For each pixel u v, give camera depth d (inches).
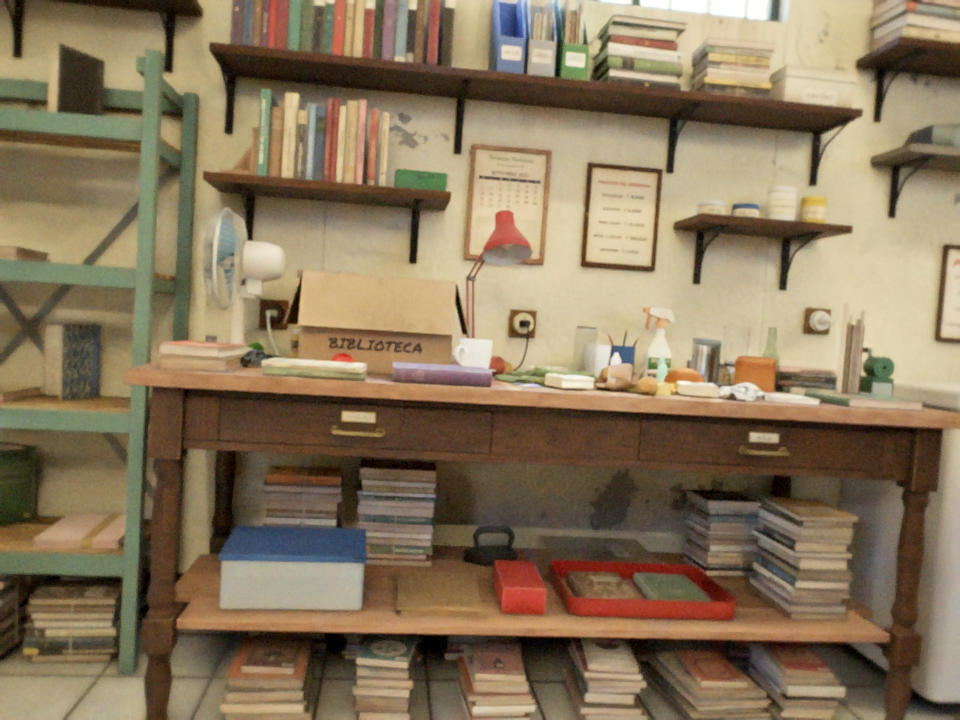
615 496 102.77
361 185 88.02
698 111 96.30
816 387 89.09
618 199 100.10
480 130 98.09
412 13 88.37
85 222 93.56
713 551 93.43
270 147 88.32
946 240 105.82
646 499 103.26
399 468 89.25
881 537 92.50
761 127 101.60
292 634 87.22
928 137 98.79
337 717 75.11
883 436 75.87
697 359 90.49
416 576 83.64
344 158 88.86
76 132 77.58
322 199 95.05
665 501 103.57
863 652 94.60
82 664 82.64
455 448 71.22
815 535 80.06
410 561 89.39
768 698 78.39
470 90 93.75
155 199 79.20
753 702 77.49
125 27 92.80
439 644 93.65
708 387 73.60
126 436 95.50
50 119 77.24
